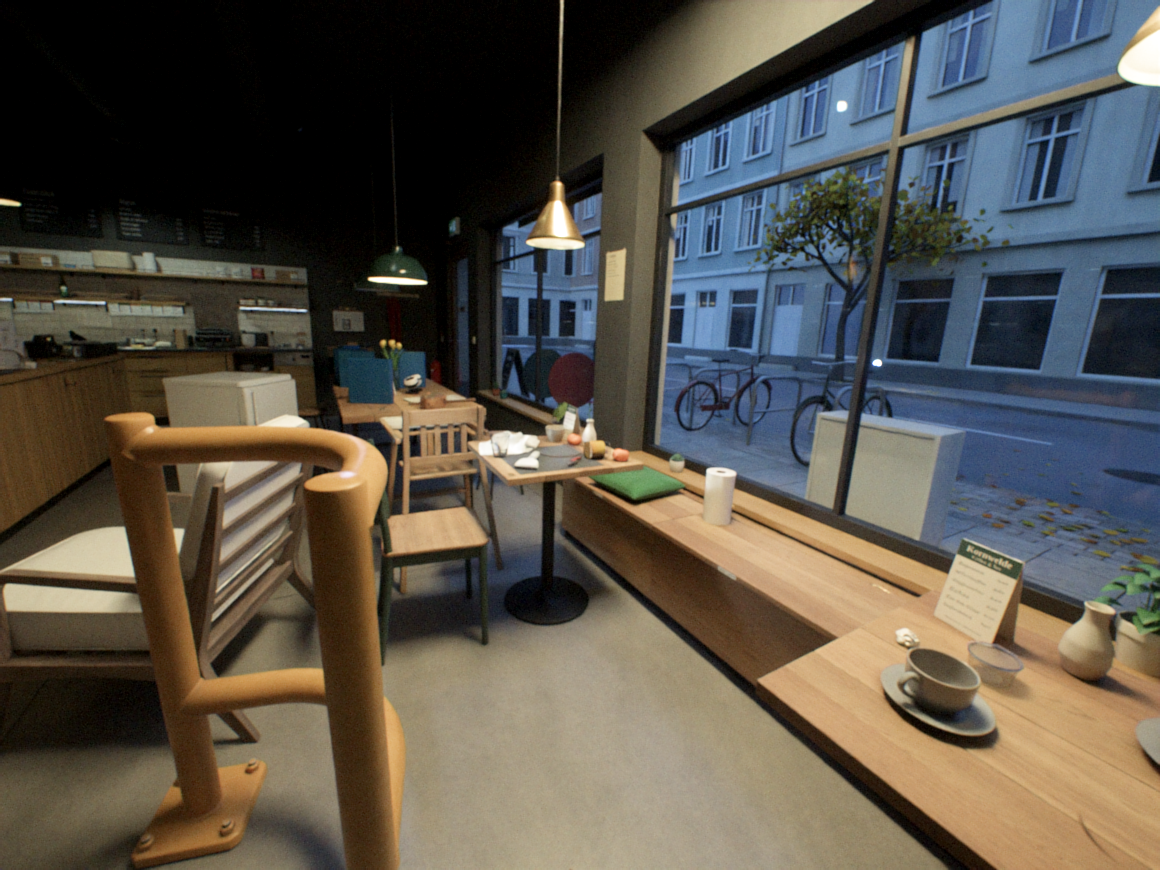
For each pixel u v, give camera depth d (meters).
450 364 6.866
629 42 2.678
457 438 5.377
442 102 4.319
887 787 0.585
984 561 0.882
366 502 0.645
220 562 1.407
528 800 1.291
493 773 1.367
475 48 3.447
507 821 1.233
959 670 0.712
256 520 1.588
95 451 3.605
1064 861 0.496
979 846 0.510
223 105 4.494
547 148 3.661
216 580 1.336
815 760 1.444
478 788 1.320
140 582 1.017
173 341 5.852
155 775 1.311
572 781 1.352
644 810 1.275
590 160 3.150
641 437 3.102
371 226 6.648
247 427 1.032
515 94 4.117
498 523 3.111
